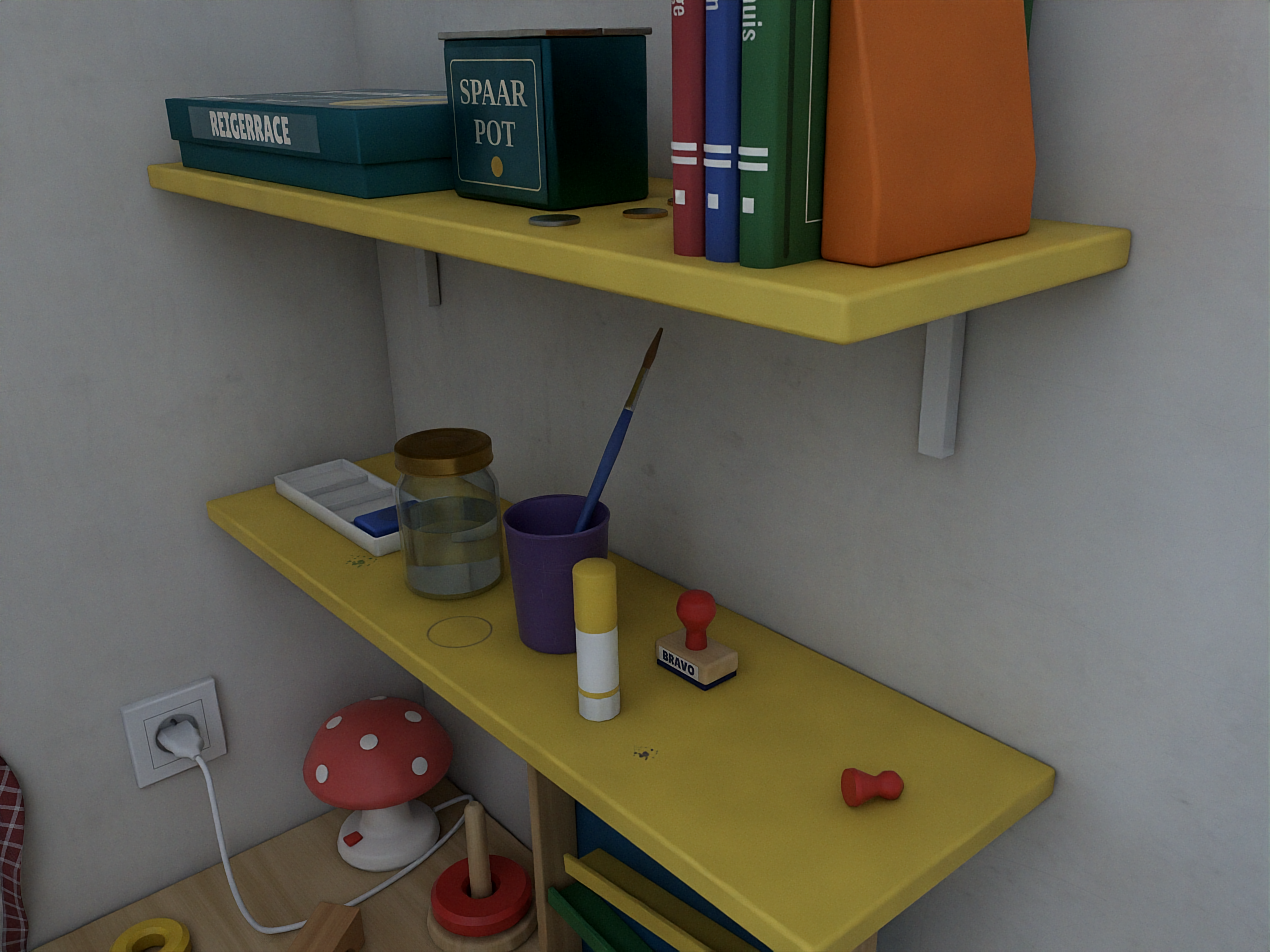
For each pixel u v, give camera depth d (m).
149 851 1.069
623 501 0.856
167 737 1.029
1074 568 0.572
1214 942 0.565
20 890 0.965
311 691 1.140
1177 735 0.551
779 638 0.746
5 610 0.925
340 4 0.971
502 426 0.964
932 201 0.439
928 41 0.428
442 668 0.720
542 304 0.872
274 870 1.102
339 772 1.045
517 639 0.753
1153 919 0.589
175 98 0.846
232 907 1.056
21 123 0.839
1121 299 0.517
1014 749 0.625
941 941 0.714
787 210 0.429
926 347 0.590
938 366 0.587
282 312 1.012
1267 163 0.456
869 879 0.531
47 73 0.842
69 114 0.858
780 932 0.504
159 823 1.068
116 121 0.881
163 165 0.881
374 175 0.656
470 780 1.199
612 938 0.880
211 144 0.806
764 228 0.427
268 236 0.985
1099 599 0.565
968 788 0.594
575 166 0.589
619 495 0.858
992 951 0.683
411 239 0.599
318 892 1.072
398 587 0.829
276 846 1.136
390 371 1.098
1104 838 0.600
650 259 0.458
